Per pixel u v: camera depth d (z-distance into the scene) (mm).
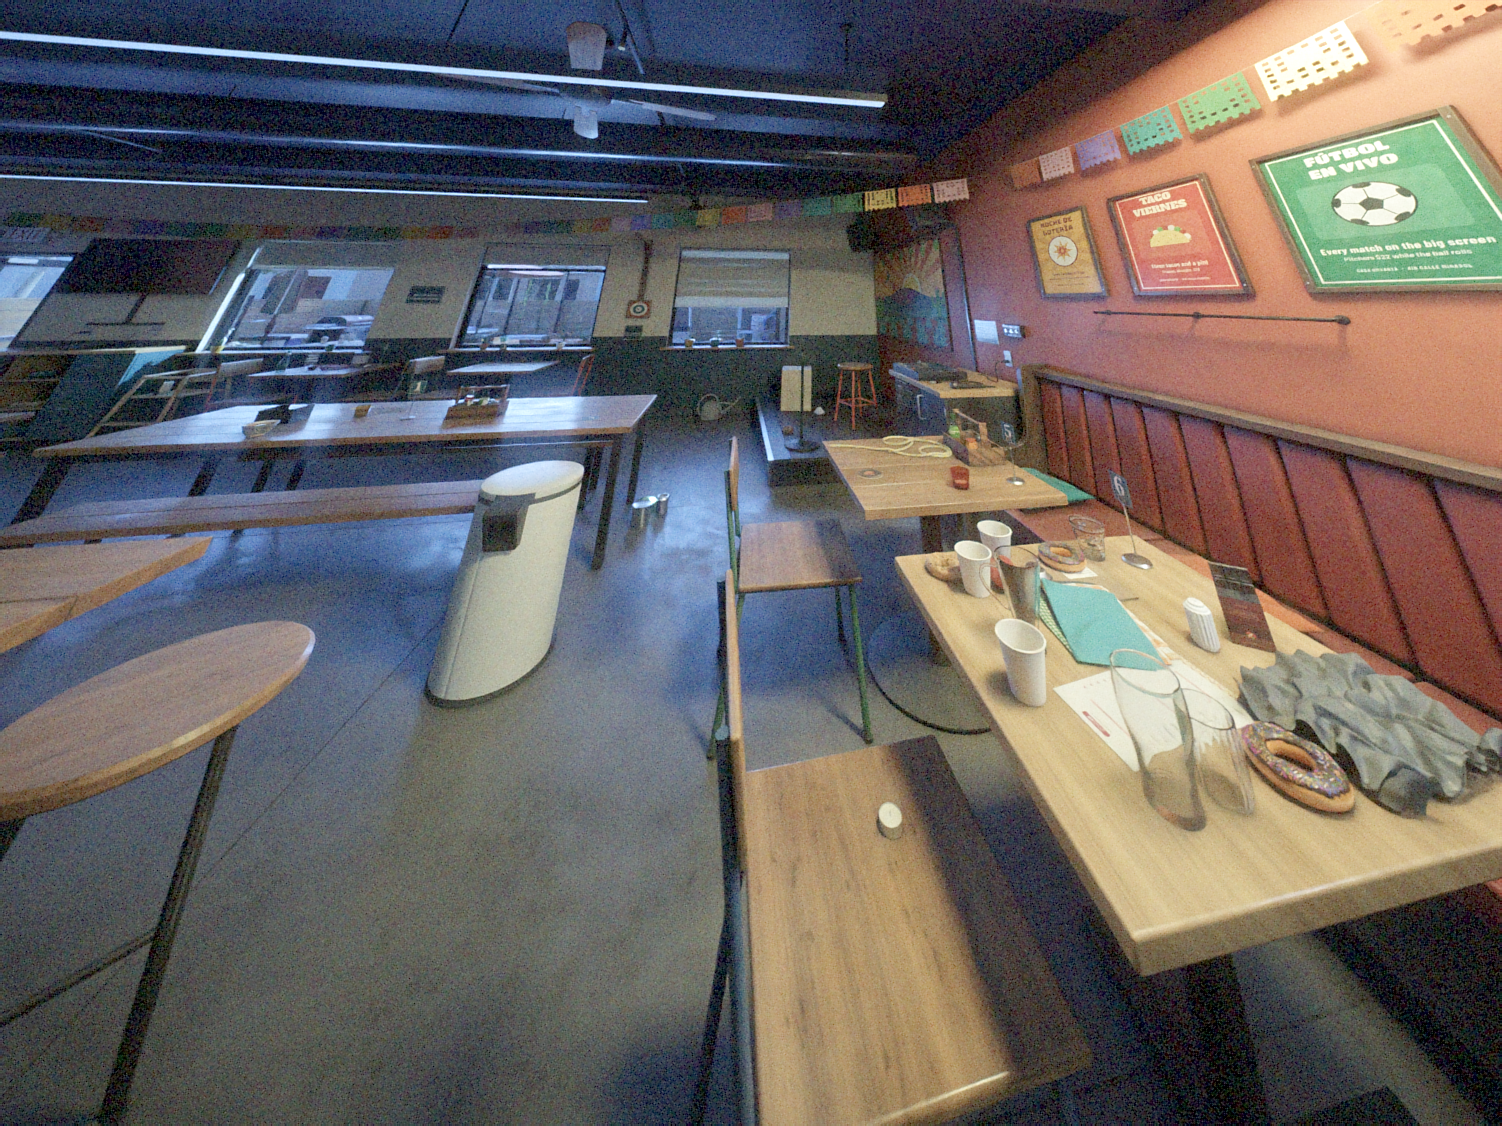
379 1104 663
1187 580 999
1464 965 679
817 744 1206
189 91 2889
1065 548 1083
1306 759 595
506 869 938
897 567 1062
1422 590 1025
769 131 3522
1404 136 1175
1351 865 494
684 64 2529
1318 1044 721
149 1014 572
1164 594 951
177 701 679
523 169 4354
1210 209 1646
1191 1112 642
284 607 1730
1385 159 1206
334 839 988
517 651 1407
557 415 2399
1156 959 433
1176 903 462
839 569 1405
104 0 2009
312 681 1396
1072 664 766
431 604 1751
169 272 4319
